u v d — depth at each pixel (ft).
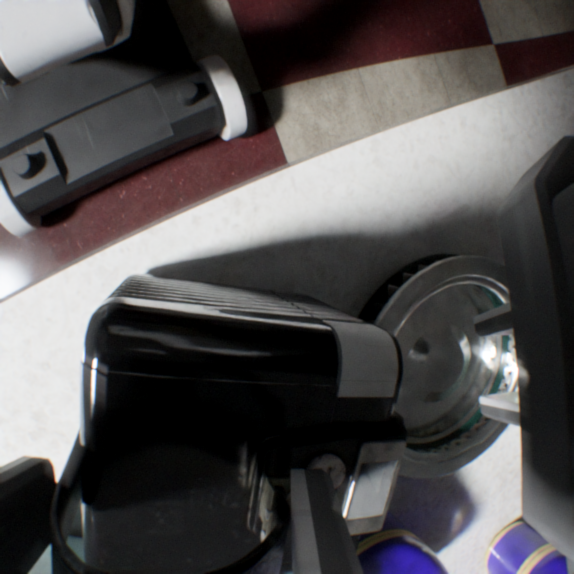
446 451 0.711
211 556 0.321
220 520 0.318
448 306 0.730
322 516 0.195
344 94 3.456
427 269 0.625
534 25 4.050
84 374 0.277
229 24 3.070
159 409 0.291
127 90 2.393
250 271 0.614
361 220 0.657
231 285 0.565
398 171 0.666
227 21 3.060
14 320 0.517
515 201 0.322
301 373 0.323
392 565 0.571
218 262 0.598
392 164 0.661
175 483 0.302
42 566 0.391
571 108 0.787
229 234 0.597
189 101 2.377
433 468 0.692
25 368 0.529
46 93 2.274
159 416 0.291
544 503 0.265
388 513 0.701
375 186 0.657
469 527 0.866
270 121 3.297
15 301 0.515
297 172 0.615
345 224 0.650
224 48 3.091
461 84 3.818
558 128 0.779
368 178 0.651
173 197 3.153
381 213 0.667
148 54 2.435
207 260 0.592
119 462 0.286
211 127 2.612
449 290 0.726
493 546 0.889
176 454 0.299
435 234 0.705
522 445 0.307
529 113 0.746
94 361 0.274
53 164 2.242
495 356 0.790
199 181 3.196
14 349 0.521
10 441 0.532
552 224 0.276
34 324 0.527
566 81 0.774
